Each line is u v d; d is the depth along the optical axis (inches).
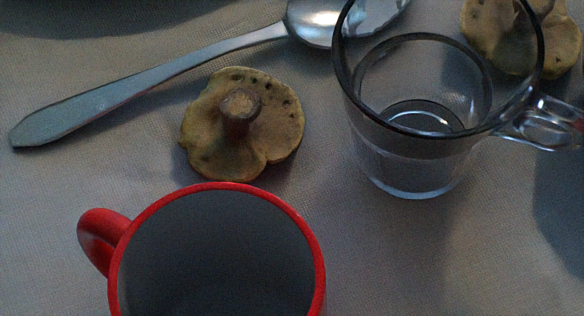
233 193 21.41
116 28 27.26
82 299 24.59
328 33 26.88
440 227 25.00
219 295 24.35
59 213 25.41
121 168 25.80
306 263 21.71
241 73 25.93
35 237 25.19
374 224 25.09
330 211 25.24
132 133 26.14
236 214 22.03
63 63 26.93
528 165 25.55
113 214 21.82
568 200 25.19
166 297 23.66
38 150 26.04
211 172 25.11
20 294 24.68
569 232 24.89
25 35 27.27
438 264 24.68
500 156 25.66
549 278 24.49
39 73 26.84
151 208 21.21
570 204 25.15
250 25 27.21
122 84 26.22
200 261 23.40
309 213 25.24
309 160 25.75
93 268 24.86
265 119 25.55
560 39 26.24
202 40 27.08
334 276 24.60
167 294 23.62
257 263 23.51
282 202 21.19
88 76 26.77
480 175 25.49
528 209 25.12
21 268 24.91
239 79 25.91
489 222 25.01
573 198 25.20
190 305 24.27
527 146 25.74
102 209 22.01
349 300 24.41
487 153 25.70
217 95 25.70
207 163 25.16
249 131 25.46
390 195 25.35
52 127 26.02
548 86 26.33
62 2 27.61
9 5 27.61
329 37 26.78
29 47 27.13
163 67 26.26
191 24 27.27
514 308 24.24
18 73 26.86
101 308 24.50
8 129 26.28
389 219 25.13
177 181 25.61
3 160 25.97
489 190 25.33
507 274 24.55
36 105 26.51
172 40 27.10
